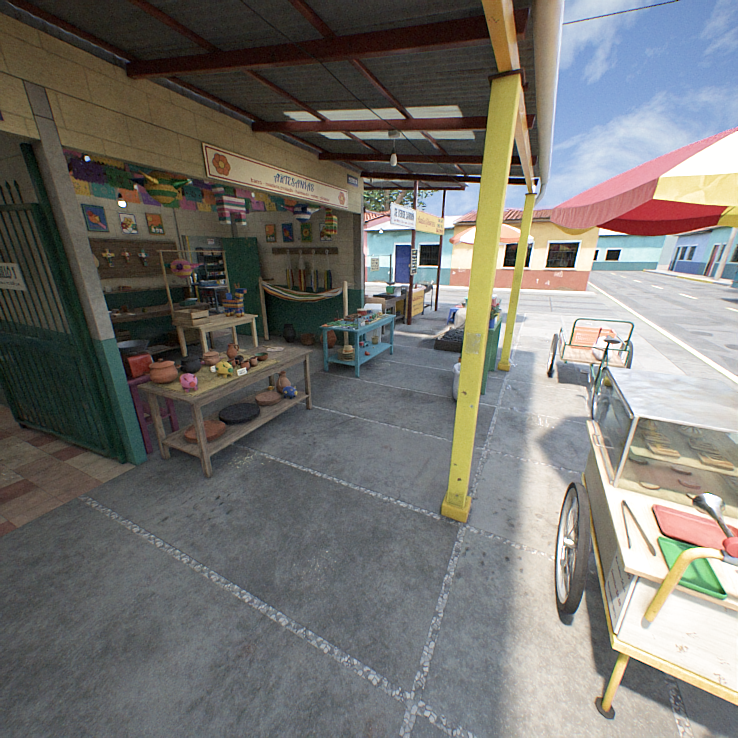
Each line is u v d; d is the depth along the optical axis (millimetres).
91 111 2281
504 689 1439
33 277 2703
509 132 1549
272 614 1723
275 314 7245
